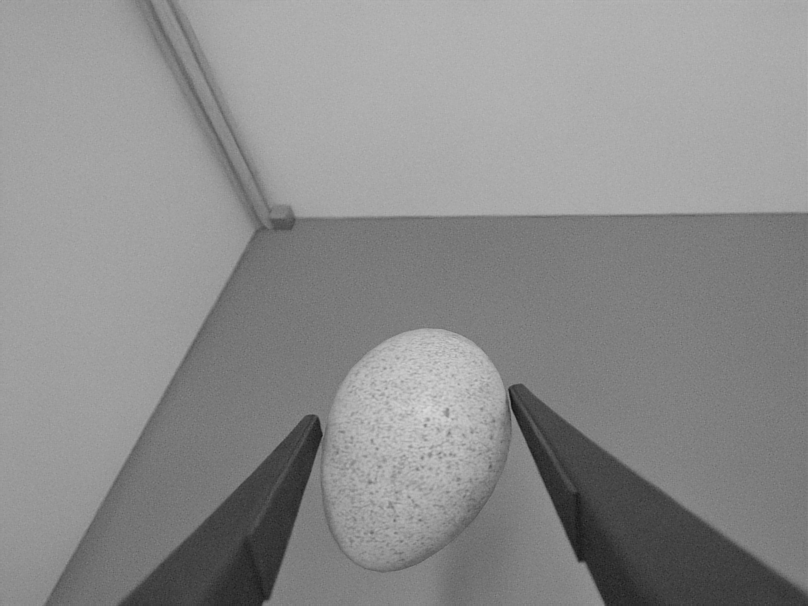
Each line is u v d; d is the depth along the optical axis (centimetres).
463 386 12.9
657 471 39.7
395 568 13.4
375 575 38.1
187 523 43.5
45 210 39.5
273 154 63.3
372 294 58.8
